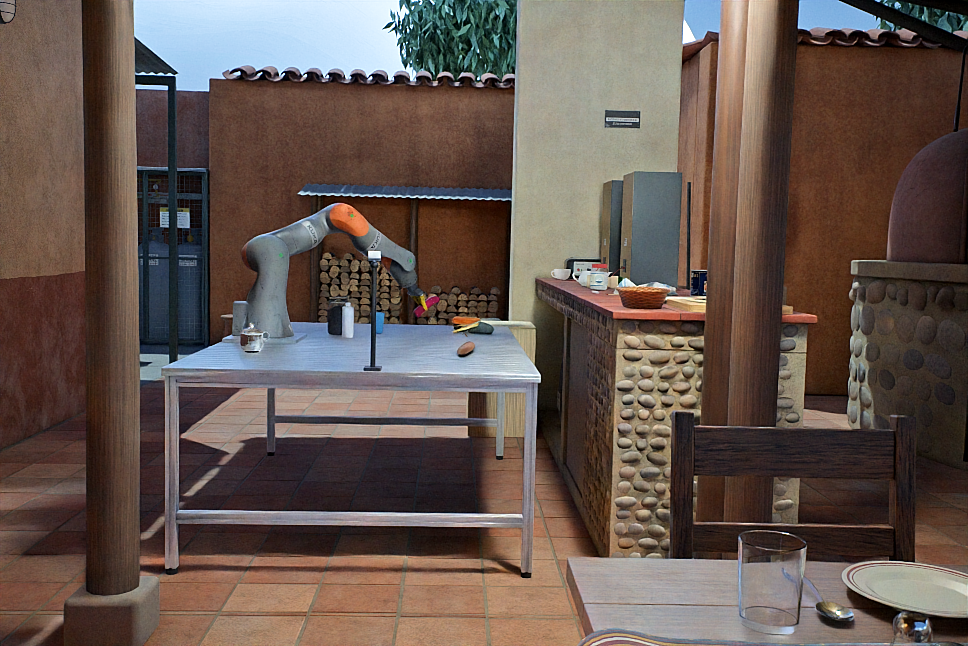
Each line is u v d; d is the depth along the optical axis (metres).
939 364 5.421
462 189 10.009
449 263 10.132
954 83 7.639
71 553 3.541
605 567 1.277
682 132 8.415
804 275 7.734
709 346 3.097
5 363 5.216
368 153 10.007
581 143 6.201
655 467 3.280
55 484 4.505
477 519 3.358
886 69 7.613
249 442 5.503
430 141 10.016
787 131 2.694
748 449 1.637
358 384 3.311
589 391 3.816
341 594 3.189
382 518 3.346
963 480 5.034
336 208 4.388
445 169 10.045
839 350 7.796
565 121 6.185
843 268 7.739
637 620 1.100
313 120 9.960
